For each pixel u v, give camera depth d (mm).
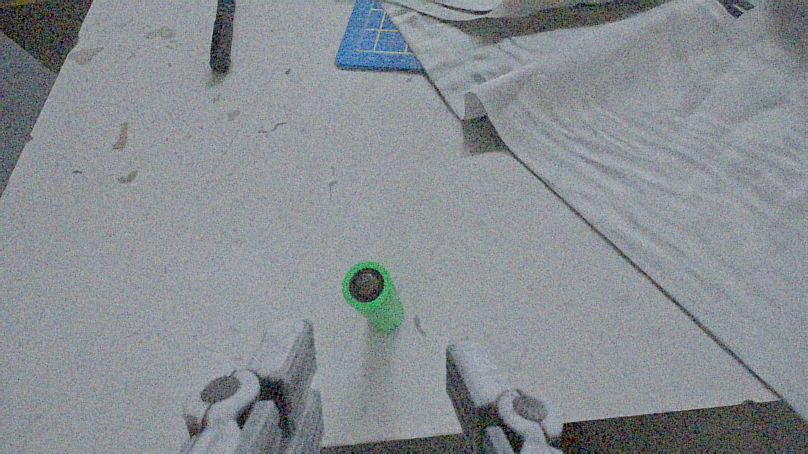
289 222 203
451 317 172
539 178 201
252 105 248
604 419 852
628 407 149
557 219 190
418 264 185
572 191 194
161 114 252
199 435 63
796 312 158
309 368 97
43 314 192
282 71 260
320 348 171
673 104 213
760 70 215
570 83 215
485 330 168
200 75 266
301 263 192
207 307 185
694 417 838
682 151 199
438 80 237
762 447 802
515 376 158
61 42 1726
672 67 219
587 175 197
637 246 177
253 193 215
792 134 197
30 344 185
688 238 177
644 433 833
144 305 189
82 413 168
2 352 184
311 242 197
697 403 148
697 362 154
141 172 230
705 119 207
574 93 216
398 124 228
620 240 180
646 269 172
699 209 183
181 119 248
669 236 178
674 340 159
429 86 241
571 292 172
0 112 1107
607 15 249
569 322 166
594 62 215
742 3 222
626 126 210
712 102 211
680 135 204
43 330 188
